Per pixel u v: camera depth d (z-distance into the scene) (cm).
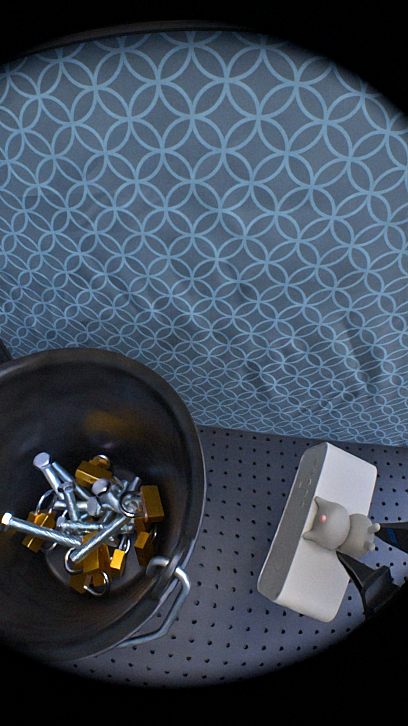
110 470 45.3
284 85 18.2
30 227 30.9
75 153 24.5
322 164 21.7
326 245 26.7
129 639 21.4
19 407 37.6
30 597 30.3
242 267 30.3
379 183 21.7
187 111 20.8
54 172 26.0
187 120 21.3
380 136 19.1
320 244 26.8
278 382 43.1
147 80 19.5
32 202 28.6
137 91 20.2
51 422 41.6
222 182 24.4
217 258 30.0
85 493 44.9
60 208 28.7
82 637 17.9
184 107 20.6
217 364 42.5
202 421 55.8
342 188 22.7
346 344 35.3
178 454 30.5
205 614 36.8
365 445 51.9
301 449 52.5
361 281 28.7
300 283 30.4
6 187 27.7
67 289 36.8
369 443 51.8
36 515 40.6
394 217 23.4
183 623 36.1
